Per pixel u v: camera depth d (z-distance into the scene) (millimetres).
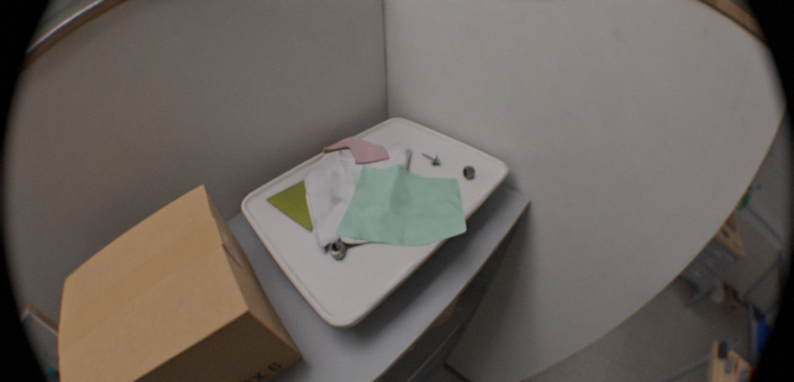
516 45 354
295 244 349
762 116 96
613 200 354
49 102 117
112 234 266
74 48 122
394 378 551
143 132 268
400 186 410
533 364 761
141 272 190
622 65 250
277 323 264
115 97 210
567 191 418
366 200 400
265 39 354
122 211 275
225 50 315
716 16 102
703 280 1198
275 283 357
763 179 762
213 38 290
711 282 1125
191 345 147
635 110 266
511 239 545
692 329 1209
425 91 540
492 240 411
